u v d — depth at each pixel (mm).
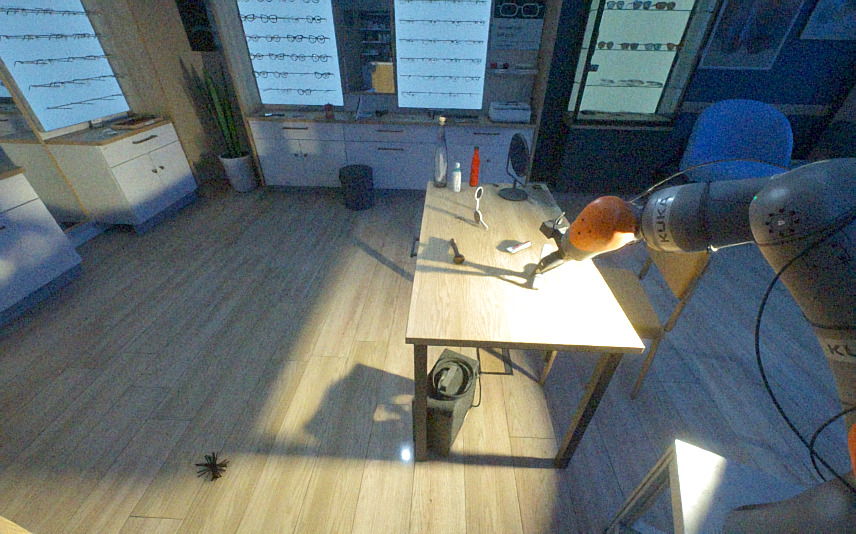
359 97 3383
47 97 2416
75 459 1397
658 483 951
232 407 1598
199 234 2902
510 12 2917
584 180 3436
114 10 2636
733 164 2638
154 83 2921
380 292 2308
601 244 848
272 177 3502
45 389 1660
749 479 817
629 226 807
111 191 2654
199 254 2650
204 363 1802
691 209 630
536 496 1314
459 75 3195
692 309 2217
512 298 1089
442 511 1268
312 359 1836
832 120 3338
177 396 1640
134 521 1227
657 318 1442
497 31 2997
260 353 1863
